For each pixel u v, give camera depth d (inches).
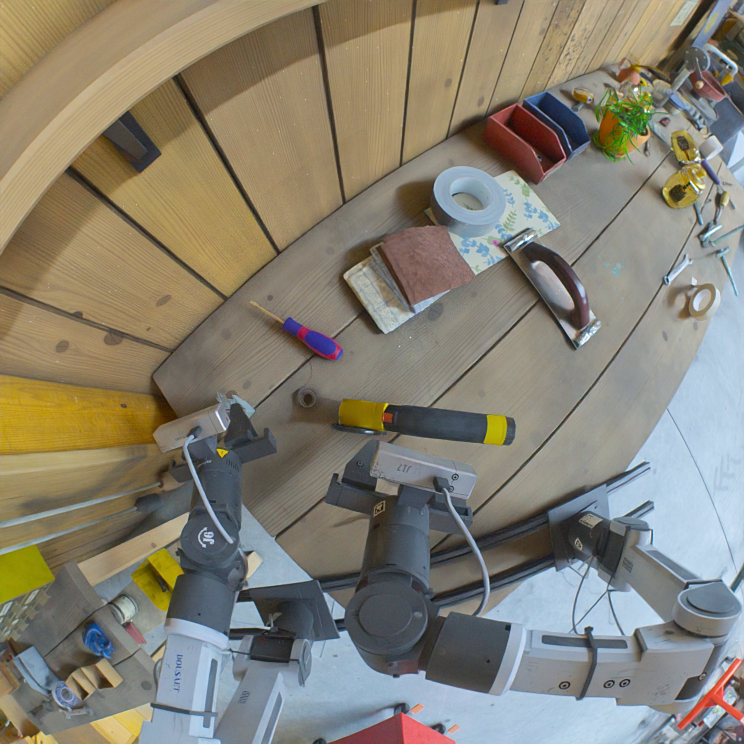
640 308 22.30
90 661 16.49
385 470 10.96
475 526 20.52
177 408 21.67
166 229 13.71
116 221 10.91
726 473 51.80
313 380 21.83
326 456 21.22
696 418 53.90
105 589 50.28
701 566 48.81
